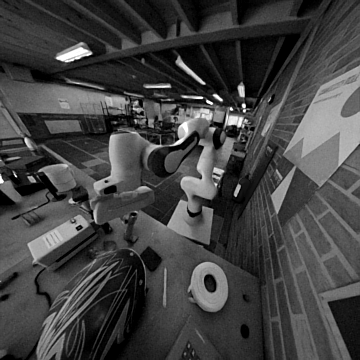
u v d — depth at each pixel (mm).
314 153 437
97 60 2413
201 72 2844
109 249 511
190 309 390
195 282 425
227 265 538
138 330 331
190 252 577
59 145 4060
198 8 1186
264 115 2316
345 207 260
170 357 273
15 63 3198
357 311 165
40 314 325
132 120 8044
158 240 613
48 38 1755
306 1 896
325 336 203
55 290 379
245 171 2456
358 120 290
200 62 2503
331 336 195
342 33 474
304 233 361
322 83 531
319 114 478
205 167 636
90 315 216
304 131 564
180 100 9444
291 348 252
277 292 370
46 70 3530
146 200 401
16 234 518
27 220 556
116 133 265
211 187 622
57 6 1203
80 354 189
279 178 687
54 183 770
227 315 384
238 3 944
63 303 226
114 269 291
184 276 480
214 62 2123
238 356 307
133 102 7553
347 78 371
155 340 319
